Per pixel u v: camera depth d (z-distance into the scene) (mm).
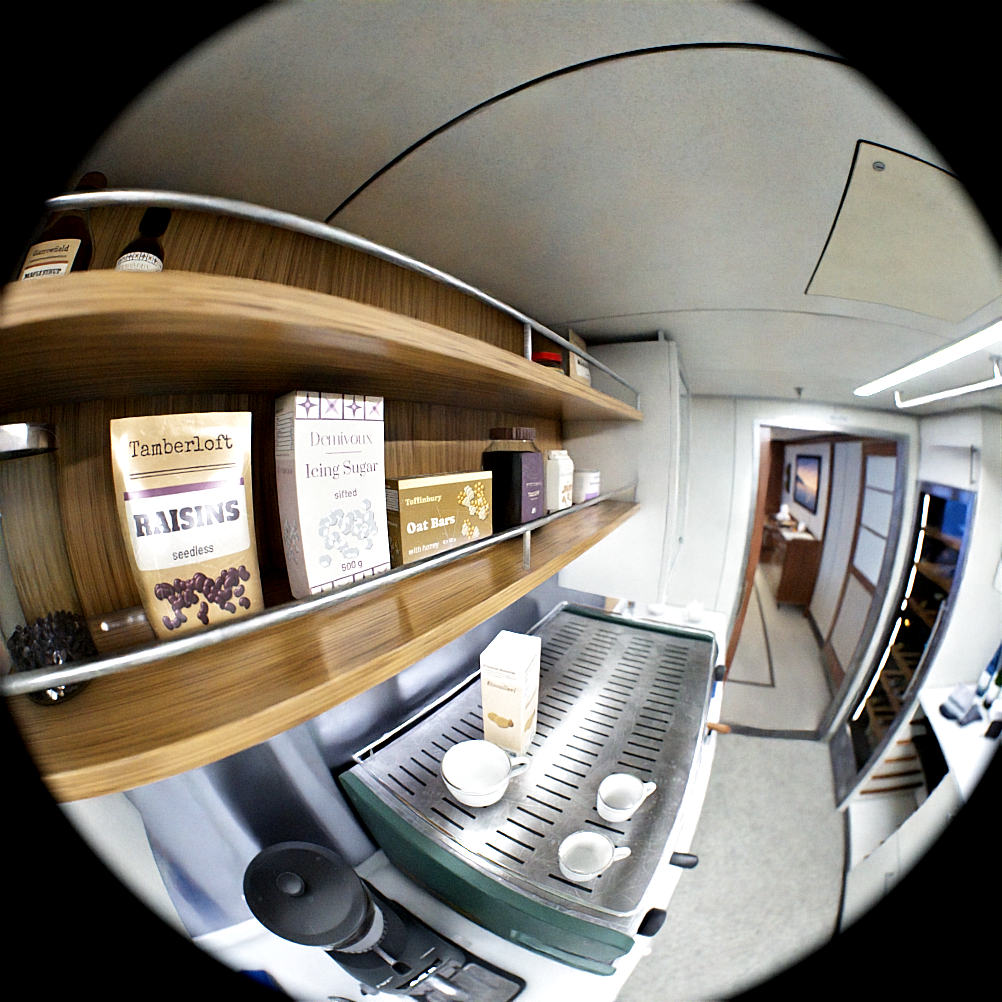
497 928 220
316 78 83
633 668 632
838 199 143
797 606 3081
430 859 231
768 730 1487
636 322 716
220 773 220
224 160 128
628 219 328
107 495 160
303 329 148
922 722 413
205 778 198
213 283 95
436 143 202
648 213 306
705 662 612
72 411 113
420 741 439
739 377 1106
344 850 350
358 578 295
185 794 162
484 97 145
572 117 167
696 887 604
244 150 129
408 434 497
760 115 96
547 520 407
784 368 857
